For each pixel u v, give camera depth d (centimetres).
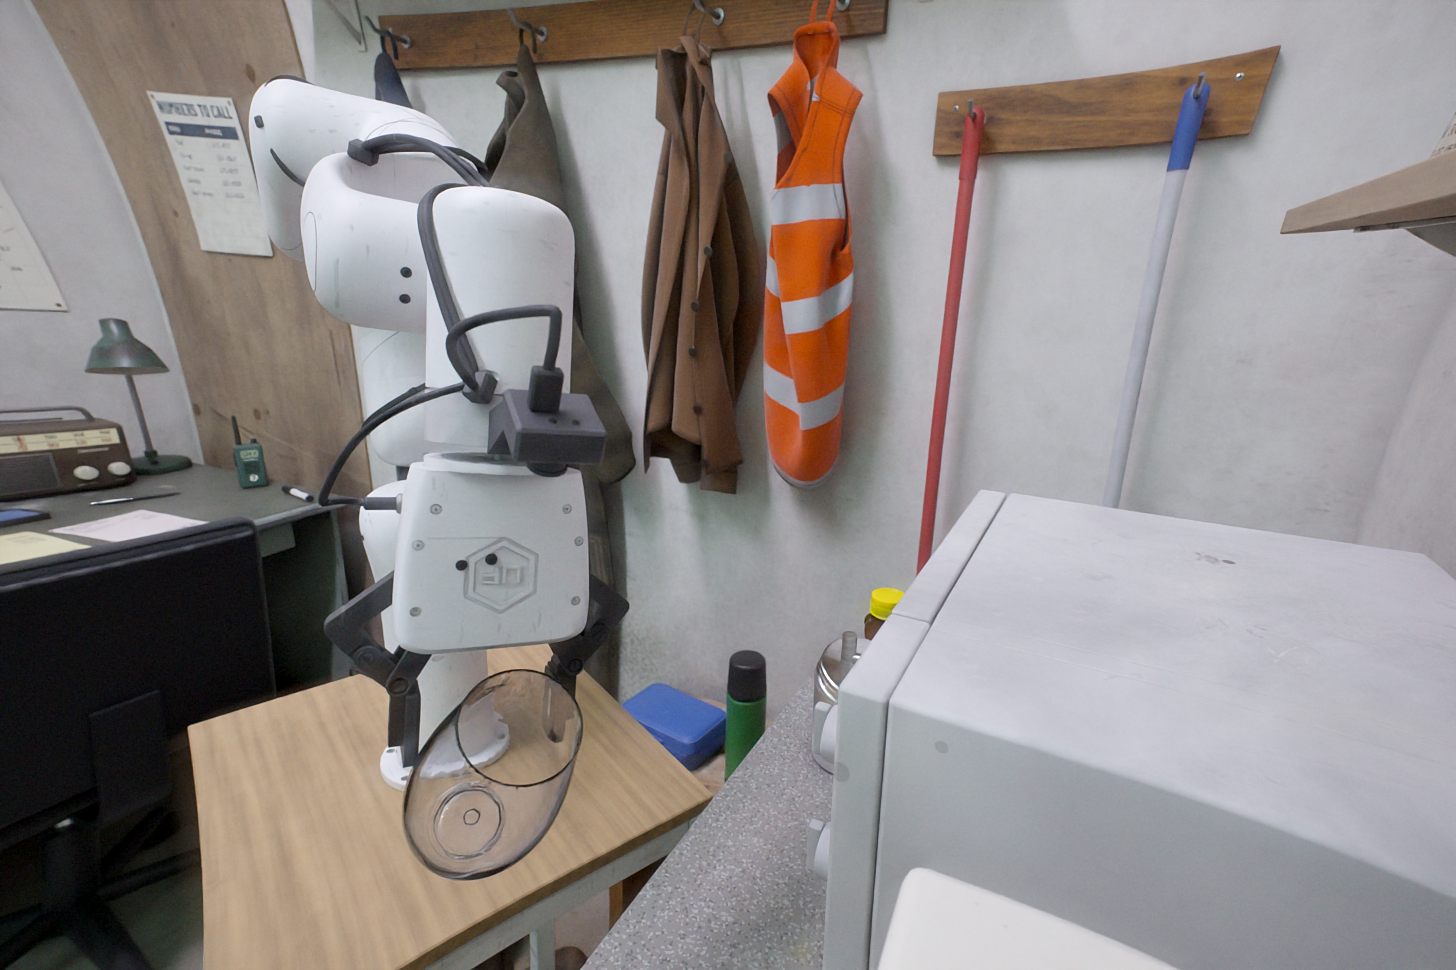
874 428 143.0
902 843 46.2
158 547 140.1
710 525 165.7
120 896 173.4
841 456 147.5
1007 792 42.3
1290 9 105.7
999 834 43.1
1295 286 110.8
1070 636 52.1
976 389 132.9
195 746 87.1
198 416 237.8
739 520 162.0
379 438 74.9
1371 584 62.9
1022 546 67.9
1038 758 40.9
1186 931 39.9
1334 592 61.0
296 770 82.7
